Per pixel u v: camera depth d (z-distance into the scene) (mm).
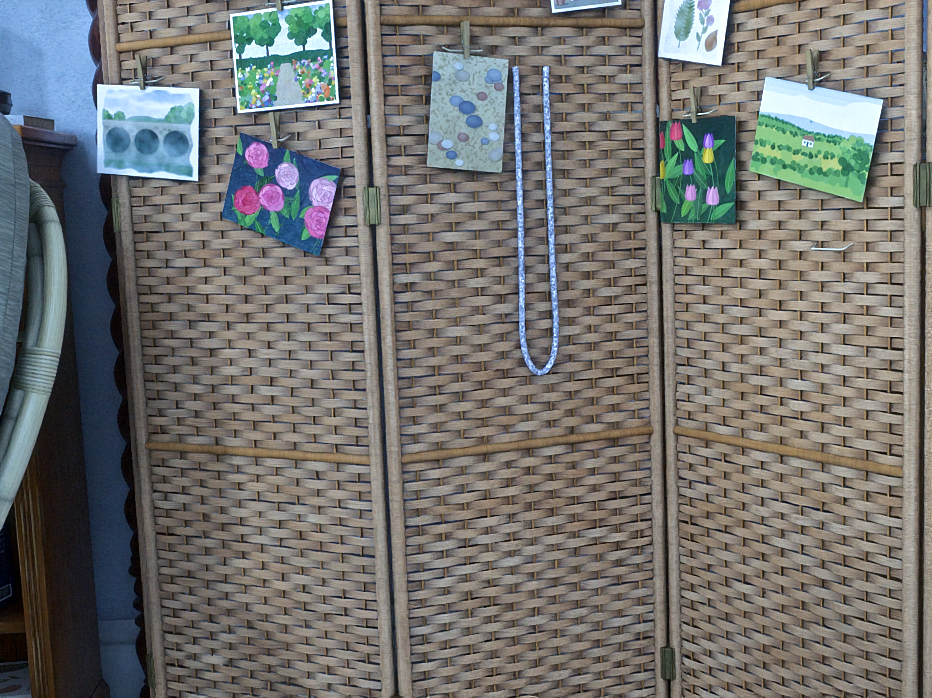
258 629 1777
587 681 1790
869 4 1439
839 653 1576
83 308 2318
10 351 1481
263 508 1741
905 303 1428
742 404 1661
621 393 1764
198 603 1819
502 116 1636
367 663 1698
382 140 1587
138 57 1705
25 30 2250
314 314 1661
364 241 1603
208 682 1833
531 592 1746
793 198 1560
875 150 1450
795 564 1621
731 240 1651
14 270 1490
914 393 1435
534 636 1750
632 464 1783
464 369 1669
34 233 1593
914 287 1419
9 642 2355
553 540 1744
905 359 1437
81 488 2295
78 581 2246
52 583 2086
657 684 1832
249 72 1639
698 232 1696
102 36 1760
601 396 1752
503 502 1715
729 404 1687
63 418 2198
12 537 2330
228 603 1791
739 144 1624
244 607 1780
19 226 1511
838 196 1503
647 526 1800
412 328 1641
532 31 1658
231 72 1670
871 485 1503
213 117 1690
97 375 2335
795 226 1556
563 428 1734
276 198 1646
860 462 1508
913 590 1465
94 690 2319
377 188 1591
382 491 1648
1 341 1464
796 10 1520
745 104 1608
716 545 1735
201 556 1802
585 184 1710
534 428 1716
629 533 1791
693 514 1762
